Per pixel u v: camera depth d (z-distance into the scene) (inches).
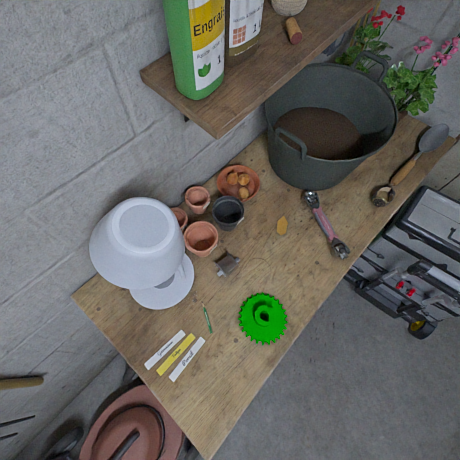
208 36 18.21
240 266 36.37
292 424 58.53
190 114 21.27
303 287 35.52
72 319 38.67
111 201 29.40
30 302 30.50
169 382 30.89
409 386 62.18
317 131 41.78
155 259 22.64
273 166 41.99
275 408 59.45
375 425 59.16
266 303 34.20
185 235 34.04
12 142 19.39
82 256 31.70
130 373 56.35
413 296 54.86
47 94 19.10
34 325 33.58
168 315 33.63
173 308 33.97
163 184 34.38
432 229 45.66
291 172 38.75
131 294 33.84
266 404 59.66
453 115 50.23
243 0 19.48
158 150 29.90
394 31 48.25
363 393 61.22
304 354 63.65
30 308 31.13
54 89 19.21
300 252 37.45
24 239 24.84
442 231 45.56
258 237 38.16
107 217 22.71
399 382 62.37
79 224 28.16
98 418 53.95
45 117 19.86
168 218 23.76
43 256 27.64
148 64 23.05
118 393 59.77
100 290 34.64
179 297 33.89
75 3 17.38
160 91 22.15
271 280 35.74
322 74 40.60
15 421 39.90
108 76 21.29
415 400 61.24
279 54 23.72
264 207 40.13
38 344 36.62
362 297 65.16
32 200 22.99
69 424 57.74
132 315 33.54
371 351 64.52
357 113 41.78
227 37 21.07
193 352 32.01
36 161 21.27
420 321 64.10
